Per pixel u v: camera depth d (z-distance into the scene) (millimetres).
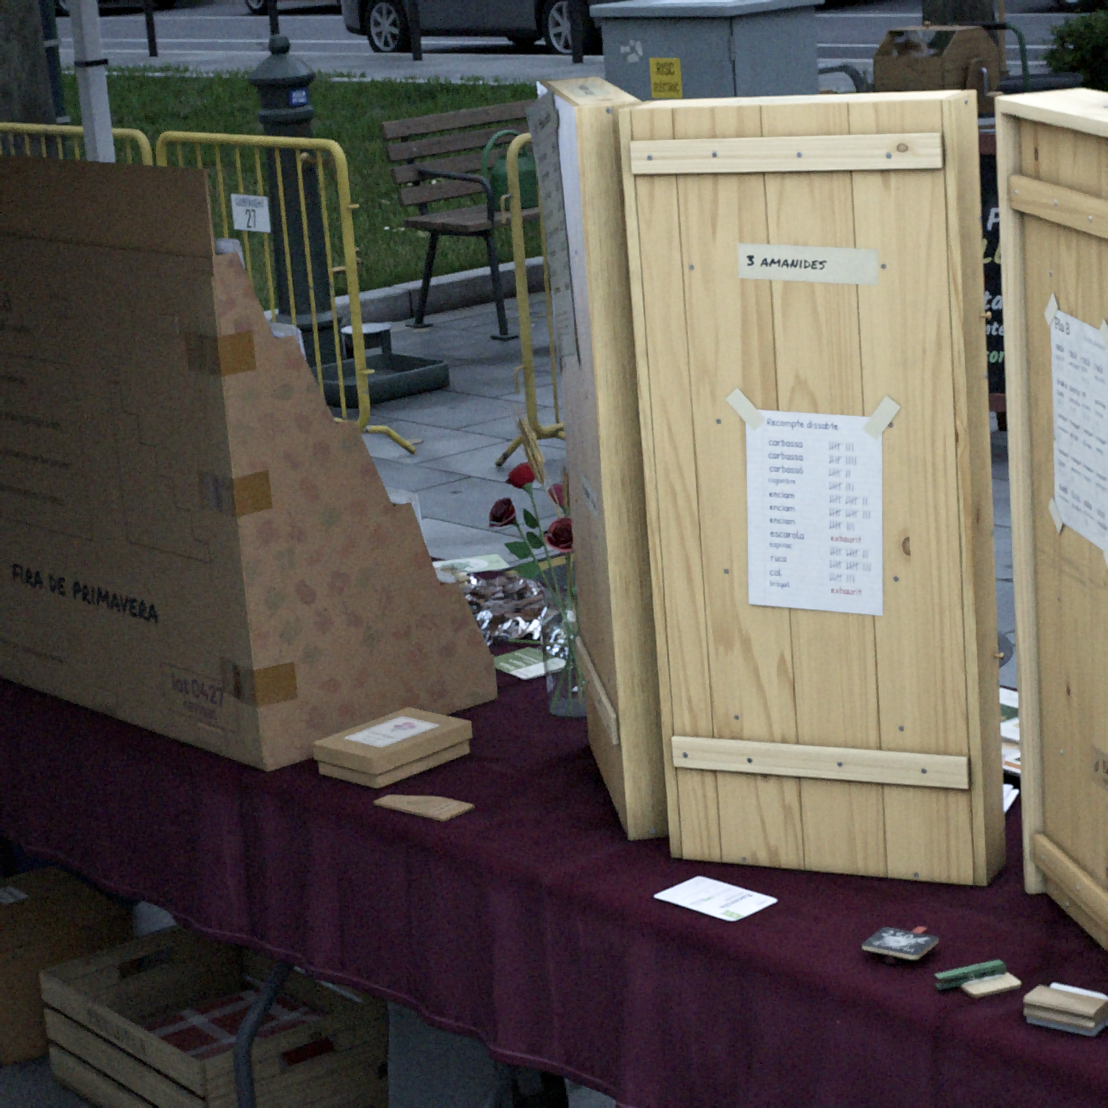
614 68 7550
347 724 3570
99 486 3669
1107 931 2713
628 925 2968
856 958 2790
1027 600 2837
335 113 18994
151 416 3528
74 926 4536
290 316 9999
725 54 7211
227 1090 4028
